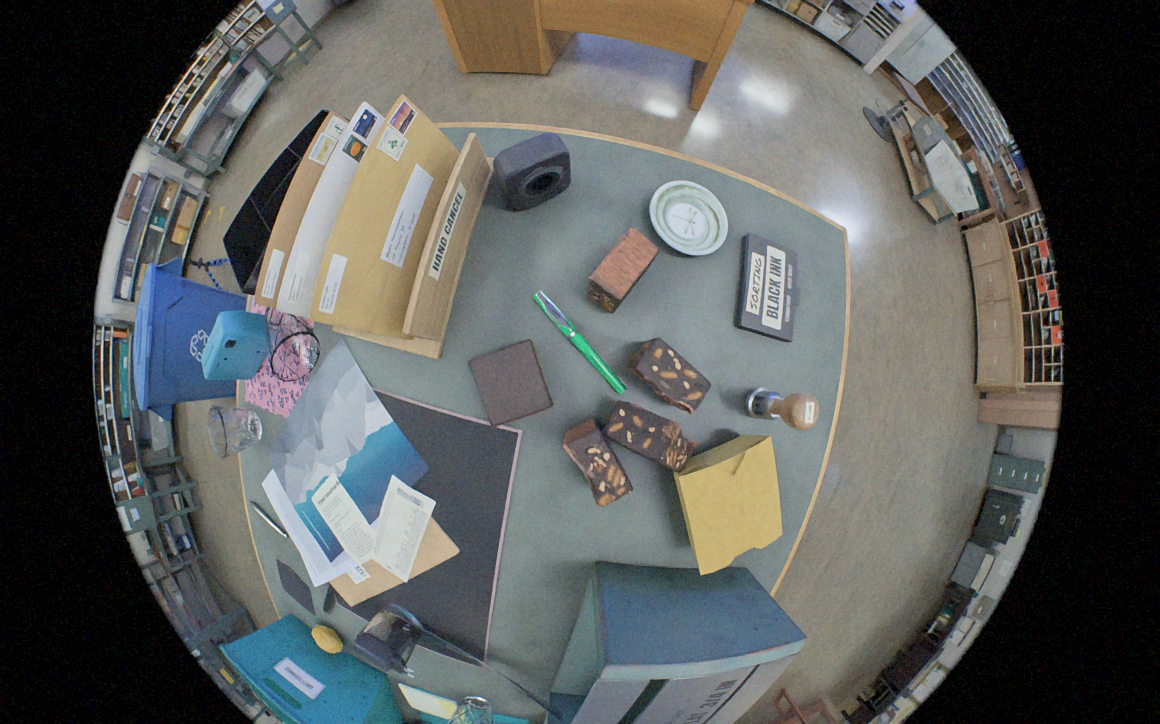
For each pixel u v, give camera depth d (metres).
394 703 0.316
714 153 1.195
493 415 0.320
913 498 1.140
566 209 0.367
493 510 0.352
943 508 1.131
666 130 1.198
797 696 1.068
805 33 1.277
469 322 0.362
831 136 1.215
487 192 0.368
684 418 0.359
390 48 1.229
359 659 0.337
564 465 0.357
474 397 0.359
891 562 1.122
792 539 0.354
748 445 0.302
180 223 0.877
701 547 0.291
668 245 0.366
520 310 0.363
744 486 0.290
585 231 0.366
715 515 0.290
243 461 0.351
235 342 0.259
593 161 0.370
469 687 0.340
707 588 0.300
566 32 1.121
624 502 0.356
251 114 1.232
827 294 0.366
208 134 0.815
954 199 0.815
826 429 0.359
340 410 0.353
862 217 1.196
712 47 0.773
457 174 0.278
